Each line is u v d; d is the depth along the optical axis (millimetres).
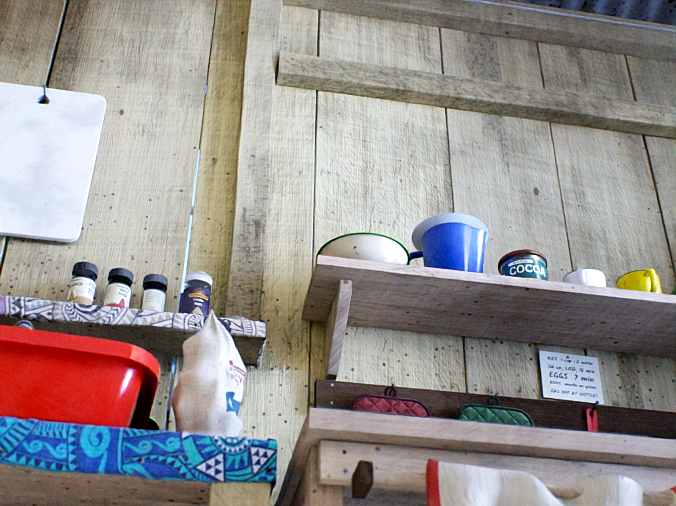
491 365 2012
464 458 1333
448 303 1926
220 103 2287
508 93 2416
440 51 2547
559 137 2430
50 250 1976
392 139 2322
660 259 2261
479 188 2283
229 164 2188
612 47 2633
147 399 1549
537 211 2275
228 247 2059
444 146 2340
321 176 2218
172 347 1852
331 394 1880
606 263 2224
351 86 2353
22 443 1316
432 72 2479
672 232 2316
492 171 2321
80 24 2351
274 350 1938
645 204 2352
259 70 2315
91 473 1328
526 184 2317
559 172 2361
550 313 1954
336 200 2186
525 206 2277
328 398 1874
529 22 2579
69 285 1939
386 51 2492
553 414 1945
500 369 2011
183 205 2101
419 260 2133
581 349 2076
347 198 2195
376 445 1320
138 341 1834
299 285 2037
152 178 2127
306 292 2030
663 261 2259
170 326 1793
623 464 1378
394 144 2314
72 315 1767
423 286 1876
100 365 1401
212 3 2477
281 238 2097
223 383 1464
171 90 2284
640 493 1288
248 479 1349
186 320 1806
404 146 2317
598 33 2605
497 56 2558
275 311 1990
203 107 2275
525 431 1340
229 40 2412
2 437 1316
